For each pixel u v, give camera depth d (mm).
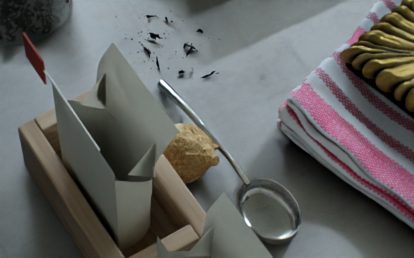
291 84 662
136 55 669
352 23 690
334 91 632
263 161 631
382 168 609
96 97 556
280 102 654
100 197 555
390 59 626
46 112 596
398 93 616
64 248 595
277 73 666
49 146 584
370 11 667
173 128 515
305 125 616
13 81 655
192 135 603
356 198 620
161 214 596
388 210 616
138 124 535
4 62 663
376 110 640
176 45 675
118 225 557
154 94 654
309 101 618
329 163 613
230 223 493
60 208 584
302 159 633
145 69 664
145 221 574
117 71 537
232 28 684
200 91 656
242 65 668
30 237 598
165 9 690
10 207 607
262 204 614
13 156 626
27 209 607
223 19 687
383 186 603
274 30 684
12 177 618
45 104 647
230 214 493
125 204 544
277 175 626
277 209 613
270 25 686
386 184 601
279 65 669
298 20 689
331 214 613
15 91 651
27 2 689
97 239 554
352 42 649
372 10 667
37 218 604
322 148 616
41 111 644
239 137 639
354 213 614
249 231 486
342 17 692
